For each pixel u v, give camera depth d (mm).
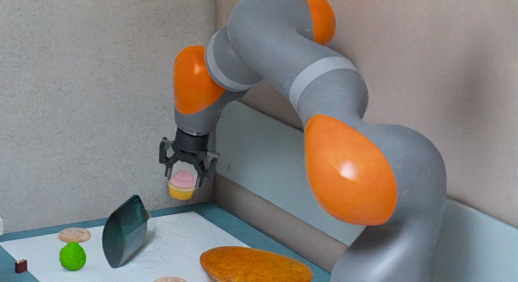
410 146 2391
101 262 3032
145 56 3363
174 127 3432
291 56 2598
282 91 2626
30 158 3277
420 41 2687
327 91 2512
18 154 3262
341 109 2464
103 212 3387
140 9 3336
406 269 2413
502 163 2500
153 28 3360
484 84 2527
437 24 2635
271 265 2837
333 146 2395
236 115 3346
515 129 2461
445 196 2452
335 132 2417
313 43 2616
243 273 2824
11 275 2960
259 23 2653
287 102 3152
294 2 2699
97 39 3300
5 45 3201
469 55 2558
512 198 2484
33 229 3250
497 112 2501
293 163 3128
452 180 2635
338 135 2409
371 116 2858
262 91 3249
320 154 2402
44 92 3264
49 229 3239
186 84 3035
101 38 3304
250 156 3302
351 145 2384
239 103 3331
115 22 3313
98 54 3308
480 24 2522
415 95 2717
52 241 3160
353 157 2368
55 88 3274
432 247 2441
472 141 2571
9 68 3215
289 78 2593
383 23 2792
